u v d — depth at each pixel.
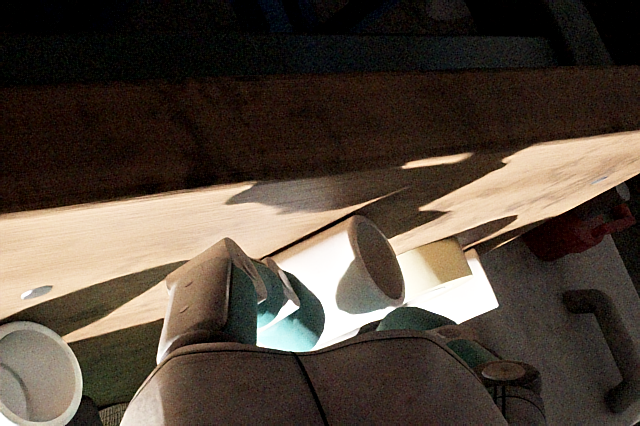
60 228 0.223
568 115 0.366
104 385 0.496
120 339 0.388
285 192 0.271
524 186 0.417
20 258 0.233
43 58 0.282
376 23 1.593
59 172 0.214
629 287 1.029
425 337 0.187
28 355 0.303
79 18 1.047
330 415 0.171
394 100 0.301
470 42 0.433
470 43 0.432
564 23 0.487
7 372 0.309
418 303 0.501
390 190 0.321
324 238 0.328
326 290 0.322
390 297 0.338
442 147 0.307
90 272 0.271
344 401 0.174
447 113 0.316
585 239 0.915
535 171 0.393
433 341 0.187
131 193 0.225
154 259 0.286
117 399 0.574
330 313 0.325
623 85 0.406
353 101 0.288
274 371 0.181
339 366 0.181
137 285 0.309
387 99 0.299
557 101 0.365
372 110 0.292
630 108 0.401
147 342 0.421
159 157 0.234
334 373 0.180
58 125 0.219
